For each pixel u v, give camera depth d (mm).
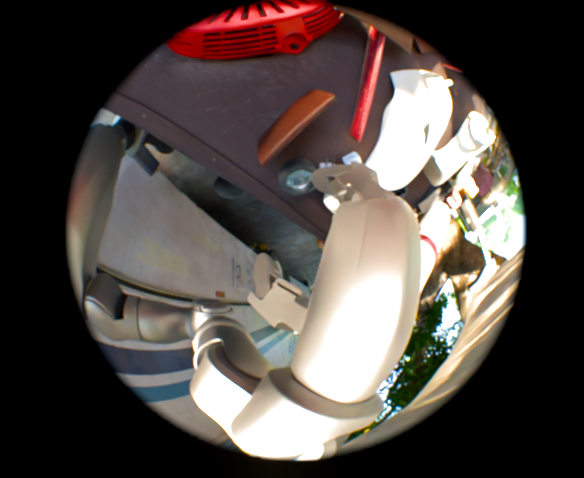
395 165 179
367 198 54
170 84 50
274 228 2009
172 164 797
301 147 194
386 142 186
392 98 114
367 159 228
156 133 94
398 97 104
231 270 1012
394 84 87
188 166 883
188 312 133
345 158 215
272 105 129
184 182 995
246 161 195
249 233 1989
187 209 689
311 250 3081
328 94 87
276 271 110
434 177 192
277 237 2259
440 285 1779
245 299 1059
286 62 78
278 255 2718
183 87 65
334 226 52
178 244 568
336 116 152
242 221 1714
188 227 673
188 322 124
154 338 72
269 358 969
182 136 120
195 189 1106
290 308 67
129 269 250
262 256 122
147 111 58
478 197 1712
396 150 174
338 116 152
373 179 63
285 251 2837
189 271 596
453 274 1355
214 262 838
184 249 604
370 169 70
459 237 1282
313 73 94
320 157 215
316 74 96
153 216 429
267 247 2309
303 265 4052
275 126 131
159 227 460
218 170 189
